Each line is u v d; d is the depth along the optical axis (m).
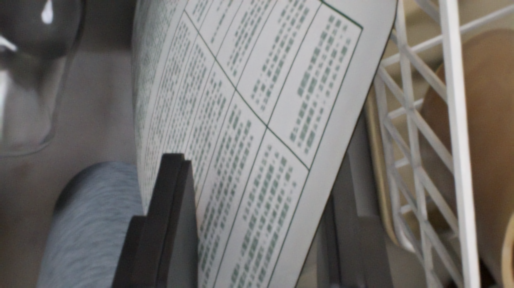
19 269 0.331
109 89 0.303
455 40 0.191
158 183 0.134
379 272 0.123
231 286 0.145
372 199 0.352
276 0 0.141
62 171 0.315
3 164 0.308
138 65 0.224
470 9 0.314
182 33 0.180
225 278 0.146
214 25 0.164
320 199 0.120
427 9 0.204
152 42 0.203
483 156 0.246
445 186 0.280
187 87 0.171
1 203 0.316
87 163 0.315
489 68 0.267
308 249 0.121
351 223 0.121
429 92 0.296
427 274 0.291
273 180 0.134
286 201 0.131
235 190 0.144
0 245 0.324
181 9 0.184
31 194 0.316
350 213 0.124
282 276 0.130
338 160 0.115
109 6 0.288
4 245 0.325
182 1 0.185
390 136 0.310
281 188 0.132
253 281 0.139
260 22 0.144
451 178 0.270
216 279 0.149
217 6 0.165
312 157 0.125
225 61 0.154
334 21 0.123
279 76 0.134
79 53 0.294
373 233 0.132
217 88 0.155
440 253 0.261
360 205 0.352
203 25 0.169
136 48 0.237
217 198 0.149
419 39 0.315
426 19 0.312
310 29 0.129
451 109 0.202
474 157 0.251
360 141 0.336
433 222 0.355
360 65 0.114
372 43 0.112
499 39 0.281
